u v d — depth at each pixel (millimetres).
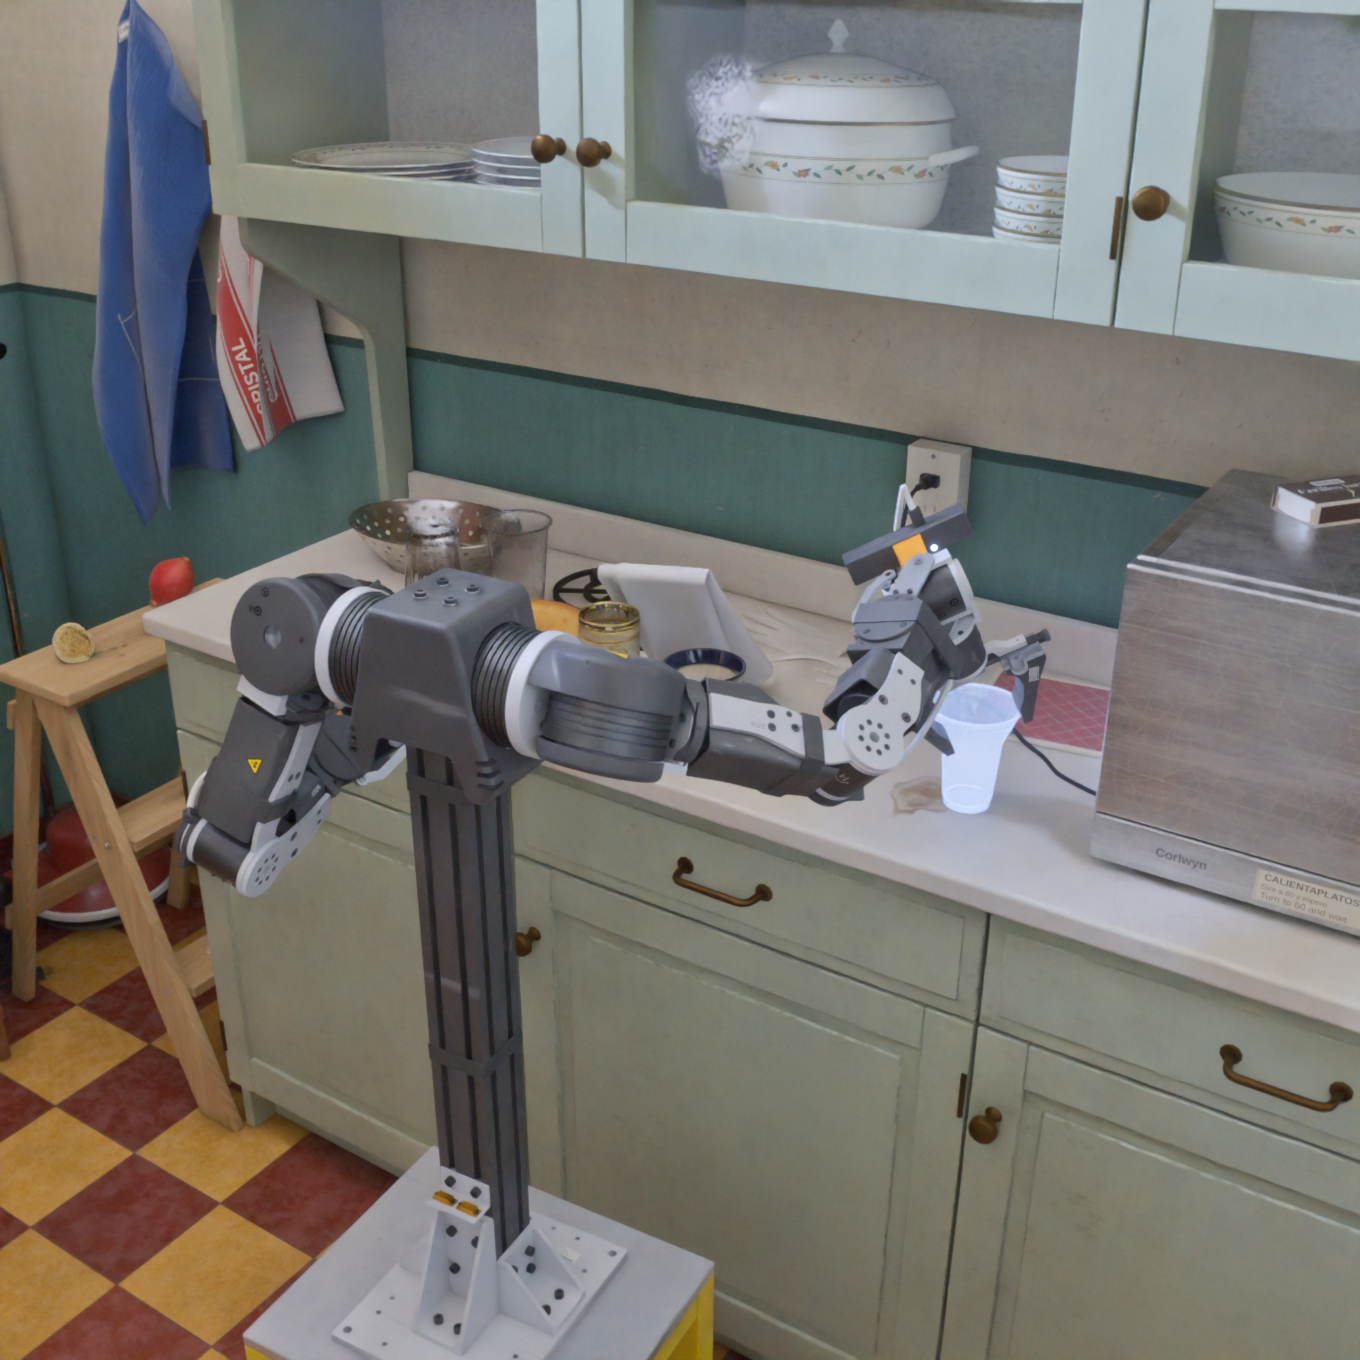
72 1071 2619
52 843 2989
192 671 2111
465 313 2297
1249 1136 1462
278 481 2653
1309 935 1429
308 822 1453
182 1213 2326
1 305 2841
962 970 1579
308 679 1316
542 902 1891
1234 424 1742
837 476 2050
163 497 2692
